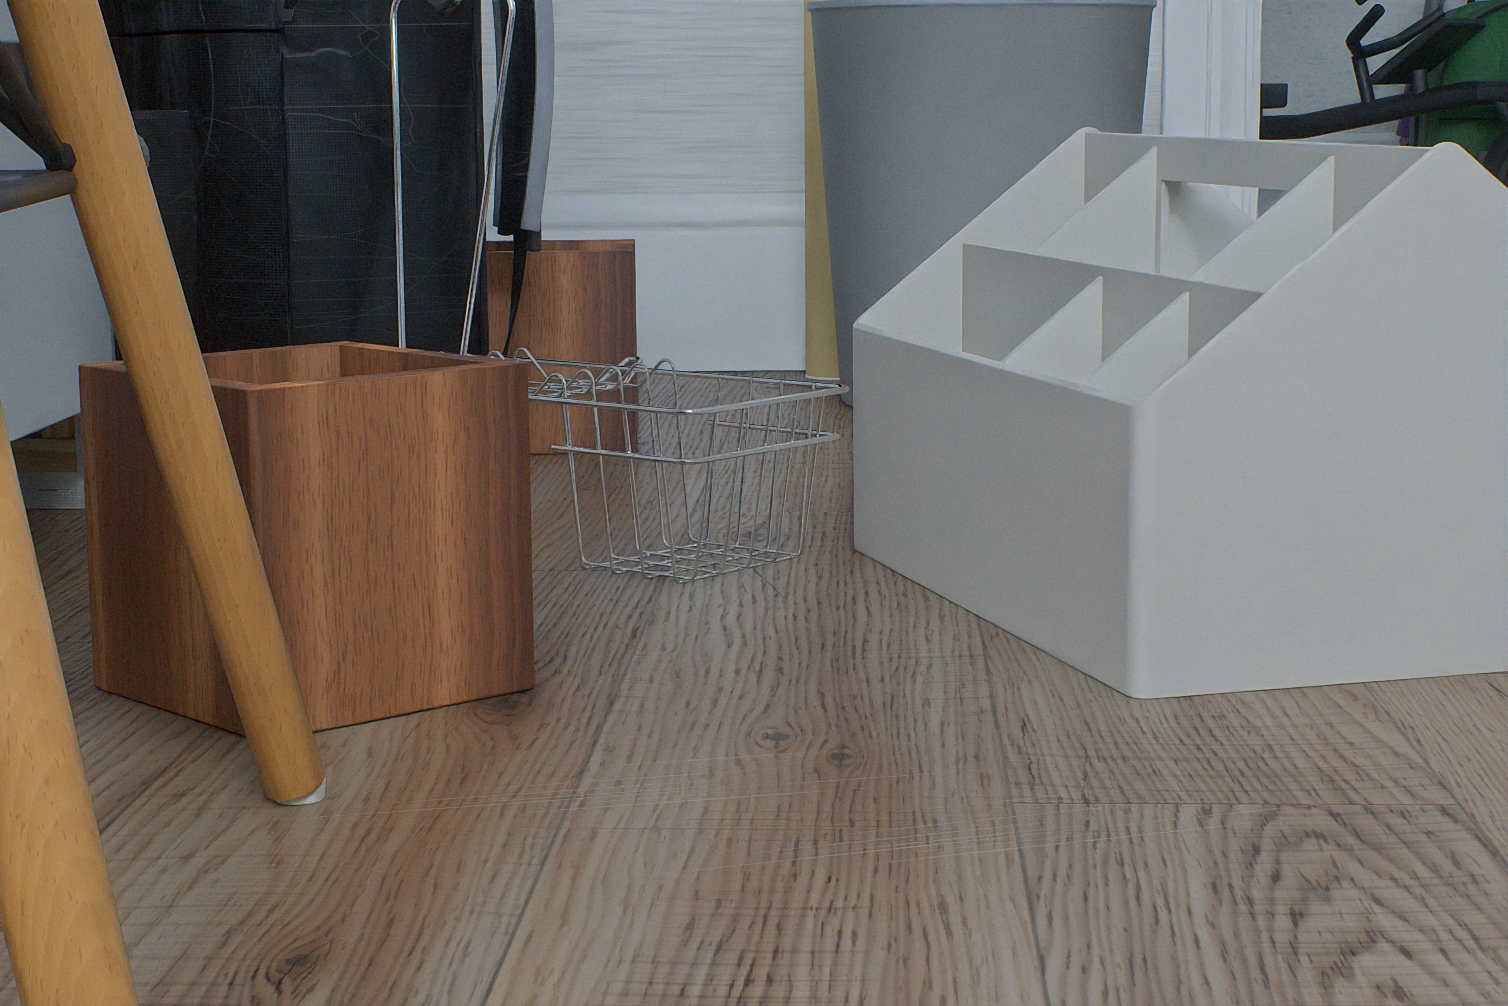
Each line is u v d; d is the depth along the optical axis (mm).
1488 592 1103
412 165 1562
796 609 1254
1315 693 1076
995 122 1890
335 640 1024
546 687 1097
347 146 1538
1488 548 1100
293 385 999
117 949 541
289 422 999
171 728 1033
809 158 2179
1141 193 1330
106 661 1090
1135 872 837
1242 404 1059
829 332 2189
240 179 1540
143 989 737
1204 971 745
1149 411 1049
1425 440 1084
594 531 1473
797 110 2237
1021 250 1415
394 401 1030
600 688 1095
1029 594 1170
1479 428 1090
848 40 1927
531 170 1637
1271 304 1056
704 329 2254
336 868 848
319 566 1015
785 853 861
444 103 1568
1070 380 1233
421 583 1048
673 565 1313
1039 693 1080
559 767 970
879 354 1351
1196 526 1062
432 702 1058
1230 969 746
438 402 1044
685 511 1538
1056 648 1143
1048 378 1138
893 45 1899
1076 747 993
